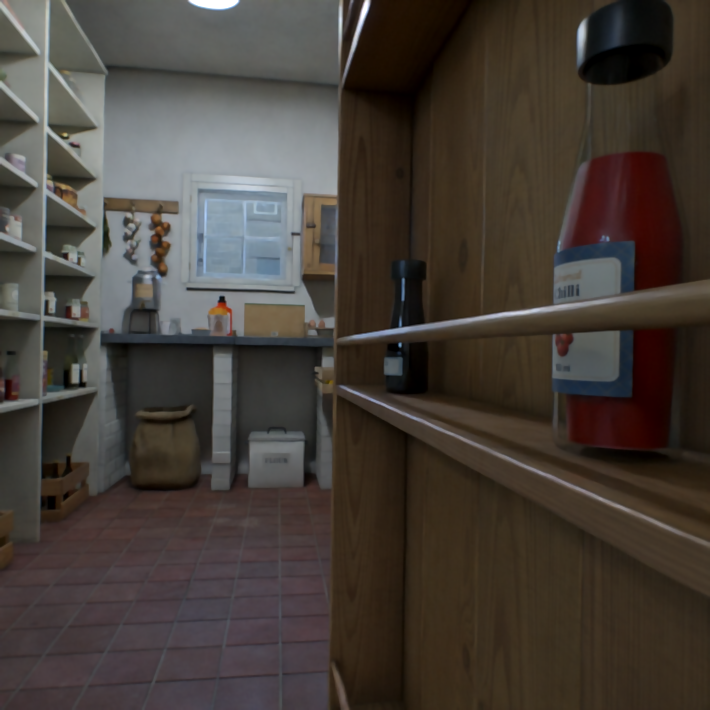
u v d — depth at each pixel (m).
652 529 0.132
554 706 0.339
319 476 3.417
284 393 3.769
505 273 0.418
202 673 1.425
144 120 3.641
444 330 0.279
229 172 3.715
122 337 3.150
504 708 0.407
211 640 1.588
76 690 1.346
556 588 0.340
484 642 0.444
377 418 0.673
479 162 0.471
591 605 0.304
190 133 3.681
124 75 3.623
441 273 0.564
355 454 0.669
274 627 1.669
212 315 3.392
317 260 3.504
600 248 0.204
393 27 0.537
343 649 0.668
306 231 3.495
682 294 0.123
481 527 0.454
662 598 0.251
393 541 0.677
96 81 3.105
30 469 2.346
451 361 0.531
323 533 2.541
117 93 3.618
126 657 1.492
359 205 0.669
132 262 3.634
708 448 0.227
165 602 1.821
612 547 0.287
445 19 0.523
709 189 0.229
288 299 3.771
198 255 3.689
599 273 0.204
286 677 1.414
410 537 0.660
